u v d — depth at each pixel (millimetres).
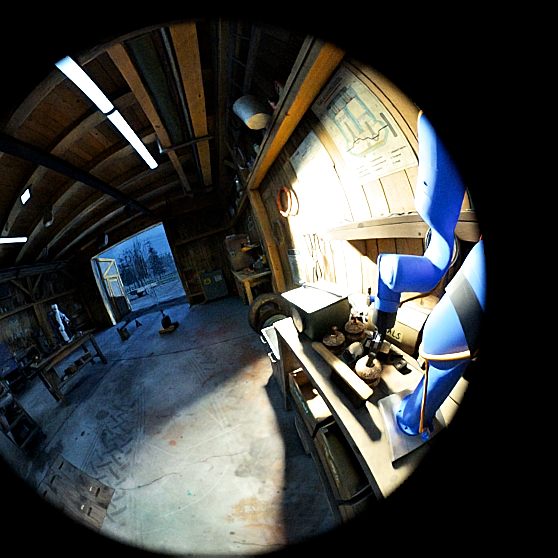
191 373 1793
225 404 1181
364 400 179
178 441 840
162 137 1276
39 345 2576
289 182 1073
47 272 3760
